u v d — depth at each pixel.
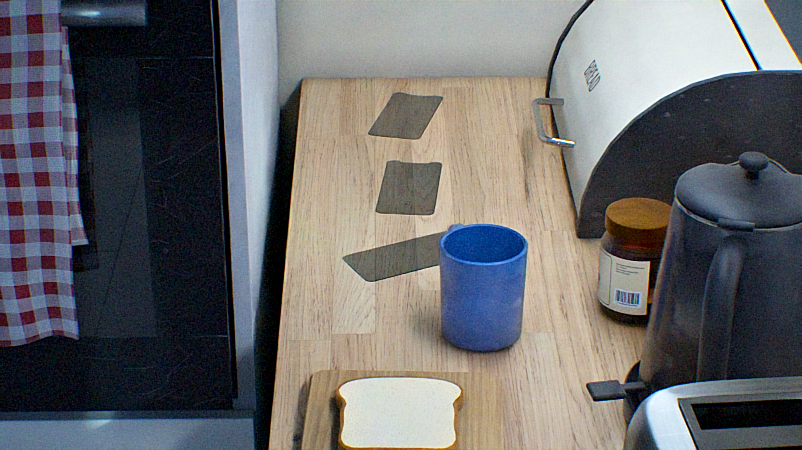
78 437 1.758
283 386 1.581
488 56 2.220
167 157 1.603
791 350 1.435
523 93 2.185
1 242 1.562
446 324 1.637
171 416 1.754
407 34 2.205
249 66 1.712
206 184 1.615
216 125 1.589
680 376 1.458
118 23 1.481
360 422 1.476
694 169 1.470
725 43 1.840
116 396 1.718
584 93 1.957
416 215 1.885
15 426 1.751
